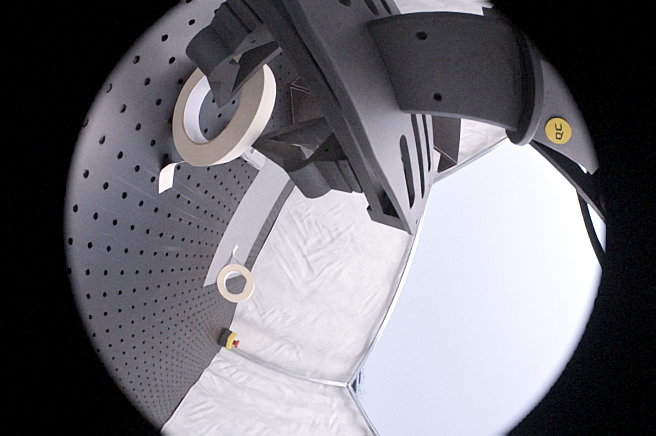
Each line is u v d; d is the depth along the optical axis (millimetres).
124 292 64
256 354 626
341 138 51
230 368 458
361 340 761
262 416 277
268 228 710
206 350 357
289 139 102
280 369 610
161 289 137
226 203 269
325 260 813
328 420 365
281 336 684
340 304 778
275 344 679
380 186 70
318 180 77
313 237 819
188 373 215
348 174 66
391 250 881
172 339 162
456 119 251
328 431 287
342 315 777
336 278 797
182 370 184
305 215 814
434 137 241
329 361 712
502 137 424
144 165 72
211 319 367
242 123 83
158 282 130
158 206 109
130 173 59
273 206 624
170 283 159
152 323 110
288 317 715
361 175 64
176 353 170
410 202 66
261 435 178
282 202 745
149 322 104
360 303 798
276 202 640
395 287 857
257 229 549
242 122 83
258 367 580
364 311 797
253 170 316
